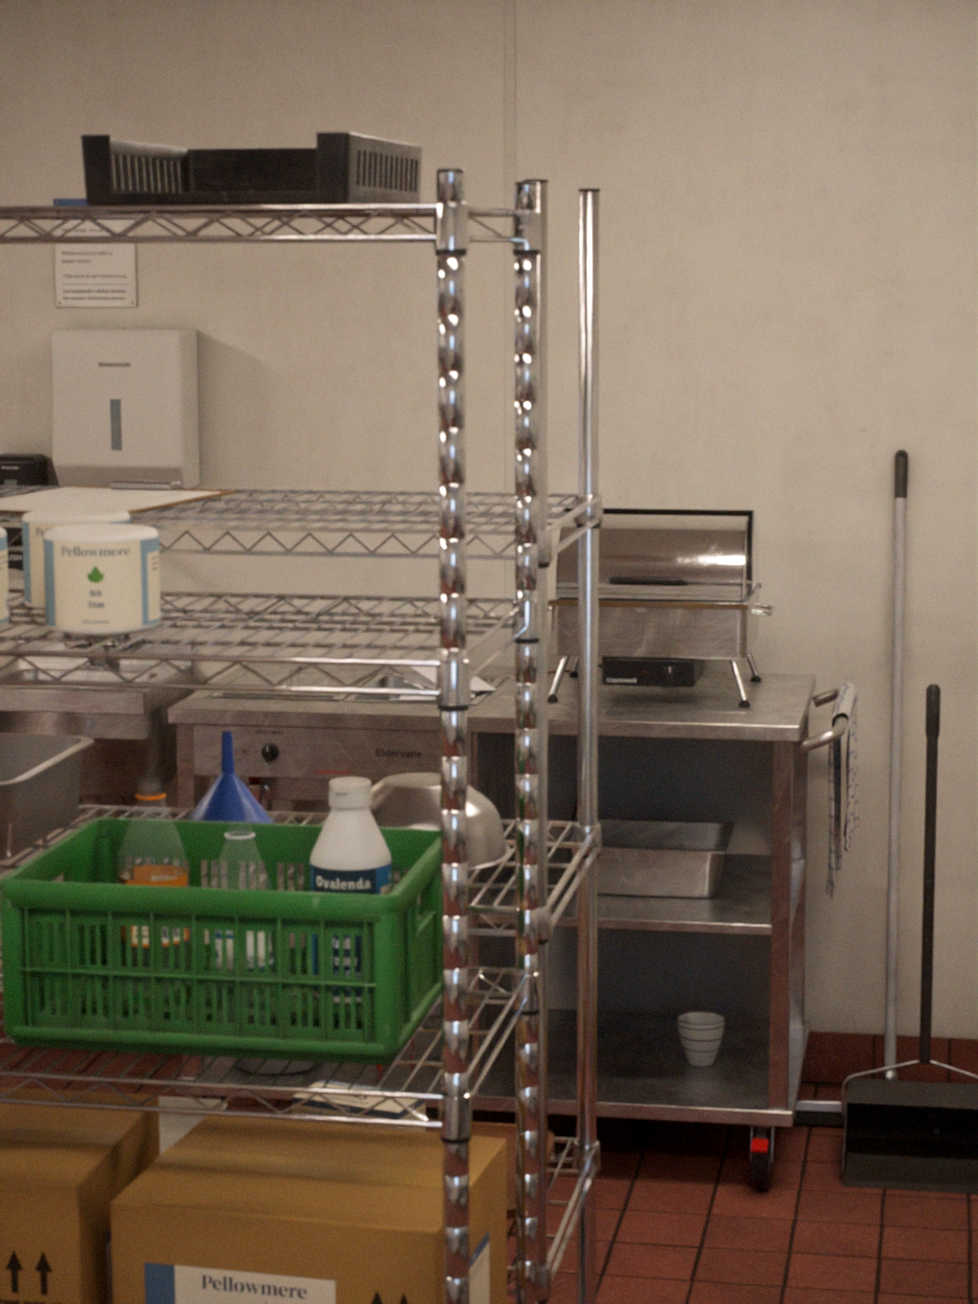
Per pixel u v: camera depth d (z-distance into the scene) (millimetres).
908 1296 4433
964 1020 5495
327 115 5439
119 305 5574
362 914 2488
